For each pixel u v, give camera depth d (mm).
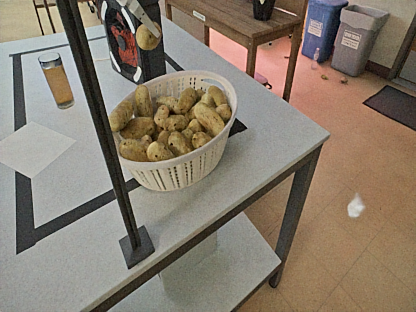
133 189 600
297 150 705
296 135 752
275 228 1517
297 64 3151
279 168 655
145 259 480
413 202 1661
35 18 4299
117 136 609
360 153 1997
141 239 496
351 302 1230
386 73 2884
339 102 2532
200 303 991
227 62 1107
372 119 2327
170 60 1115
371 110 2433
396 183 1777
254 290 1056
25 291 438
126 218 428
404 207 1632
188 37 1319
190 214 554
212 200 581
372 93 2663
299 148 711
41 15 4425
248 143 724
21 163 656
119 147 538
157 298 1002
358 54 2779
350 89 2720
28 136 733
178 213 555
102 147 340
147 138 604
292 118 814
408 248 1433
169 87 767
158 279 1055
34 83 956
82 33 266
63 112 824
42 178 621
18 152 685
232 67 1072
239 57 3278
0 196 581
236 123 791
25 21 4173
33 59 1105
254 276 1067
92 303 428
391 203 1654
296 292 1260
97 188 601
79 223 533
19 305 423
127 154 531
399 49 2708
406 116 2357
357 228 1520
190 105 693
